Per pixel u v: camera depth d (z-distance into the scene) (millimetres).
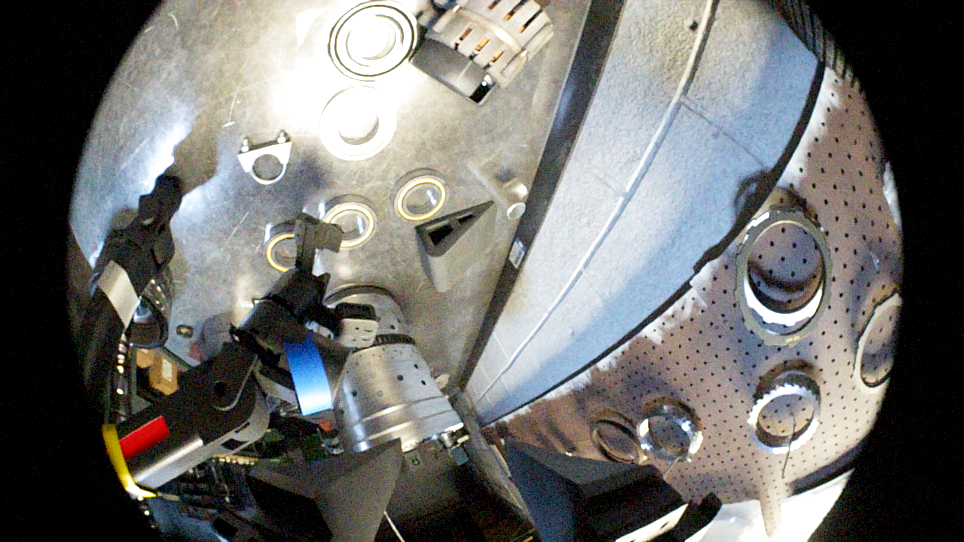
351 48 195
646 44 248
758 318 214
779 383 159
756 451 186
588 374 579
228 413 103
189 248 247
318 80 230
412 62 229
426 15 203
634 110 329
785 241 163
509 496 2032
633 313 460
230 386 113
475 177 510
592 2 264
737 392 244
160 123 97
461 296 868
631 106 330
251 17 103
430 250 505
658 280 393
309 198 354
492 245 729
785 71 81
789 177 137
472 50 204
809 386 108
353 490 59
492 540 1751
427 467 4698
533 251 699
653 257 392
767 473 145
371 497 68
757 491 148
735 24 105
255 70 164
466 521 3972
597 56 324
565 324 662
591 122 412
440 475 4628
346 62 206
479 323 1146
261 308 179
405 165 410
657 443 396
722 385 271
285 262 395
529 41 209
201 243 262
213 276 315
